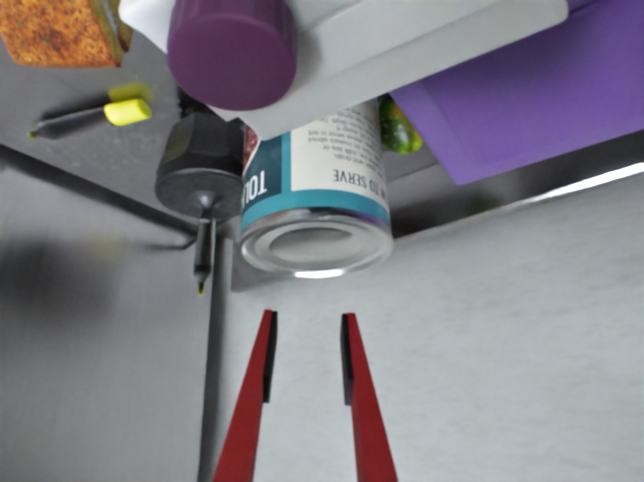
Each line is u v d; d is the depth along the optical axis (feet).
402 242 1.688
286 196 0.881
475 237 1.600
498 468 1.329
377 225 0.900
